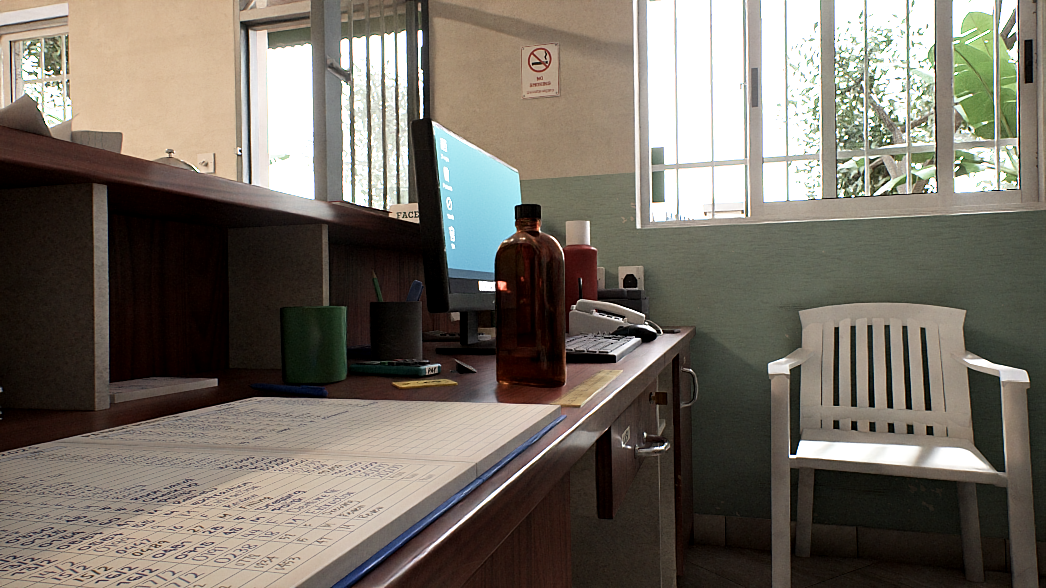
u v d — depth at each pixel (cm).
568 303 197.4
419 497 31.1
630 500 151.0
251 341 106.0
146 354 92.3
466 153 128.3
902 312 211.5
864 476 221.7
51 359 67.5
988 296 212.1
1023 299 209.5
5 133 56.5
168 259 96.1
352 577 24.5
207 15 295.6
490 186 139.8
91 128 313.6
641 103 254.4
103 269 67.0
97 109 312.6
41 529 27.8
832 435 204.6
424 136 114.0
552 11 251.9
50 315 67.5
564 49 250.5
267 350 105.2
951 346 203.8
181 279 98.3
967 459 173.8
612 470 81.1
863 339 214.9
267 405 59.9
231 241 107.1
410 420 51.2
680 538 185.4
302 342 82.5
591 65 247.6
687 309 237.7
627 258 243.7
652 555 149.6
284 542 25.6
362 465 37.4
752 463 231.5
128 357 89.6
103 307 66.9
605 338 142.5
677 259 238.7
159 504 30.9
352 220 106.9
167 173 72.2
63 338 67.1
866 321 215.6
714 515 234.0
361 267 145.7
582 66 248.6
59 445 44.5
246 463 38.4
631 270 239.8
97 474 36.6
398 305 103.8
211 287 103.9
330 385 82.7
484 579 39.3
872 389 221.1
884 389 209.9
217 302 105.0
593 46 247.5
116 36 309.6
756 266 231.2
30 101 57.7
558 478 48.1
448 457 38.9
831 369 216.3
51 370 67.5
